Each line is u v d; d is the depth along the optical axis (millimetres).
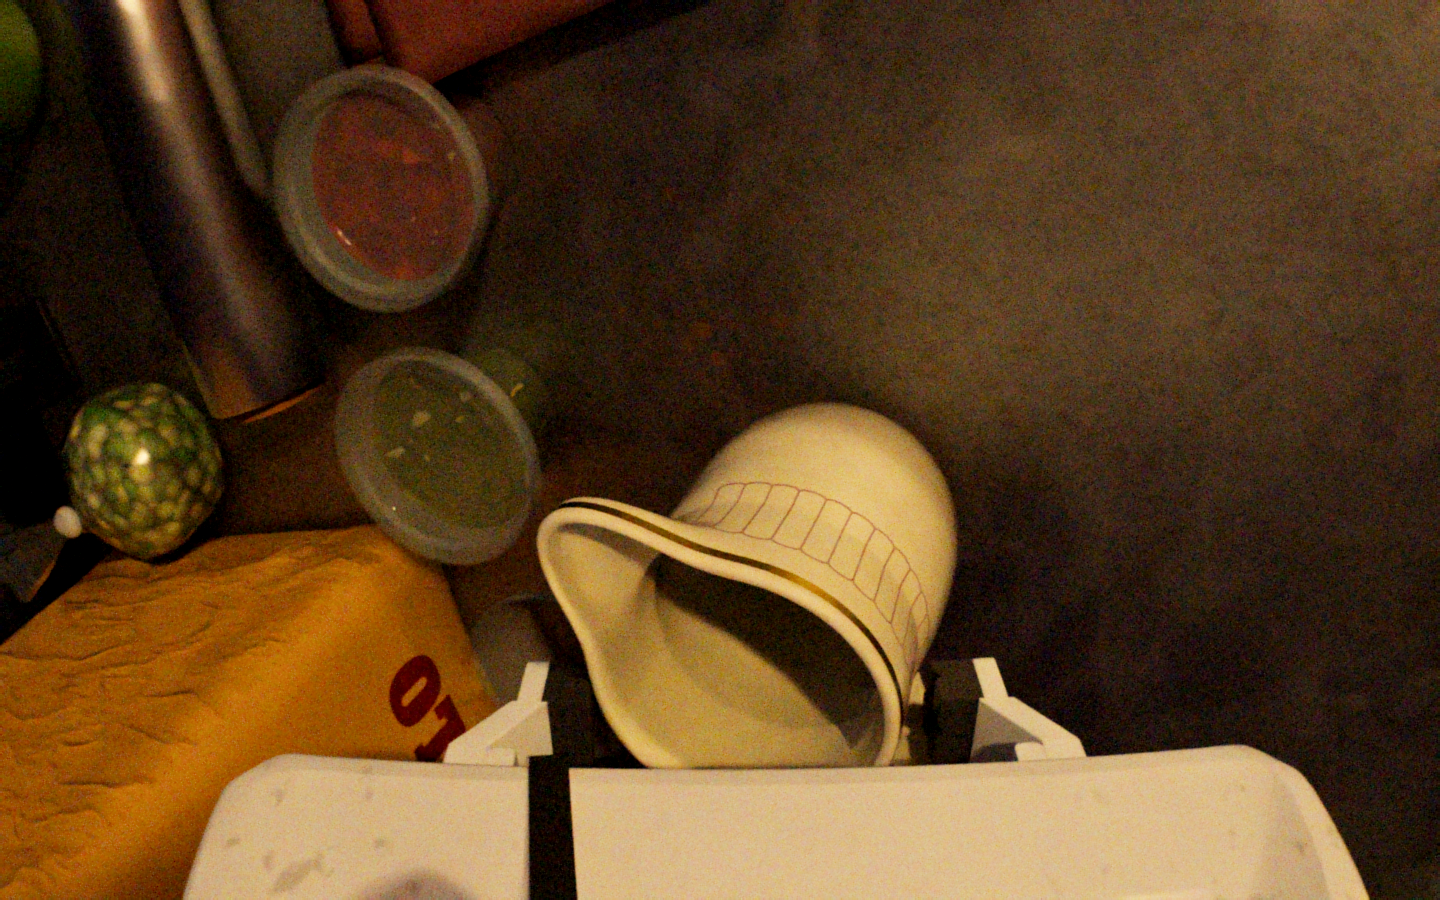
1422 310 223
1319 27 204
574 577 226
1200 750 193
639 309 294
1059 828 176
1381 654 266
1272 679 281
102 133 275
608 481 324
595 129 274
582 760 232
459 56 259
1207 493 264
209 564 371
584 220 287
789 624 292
